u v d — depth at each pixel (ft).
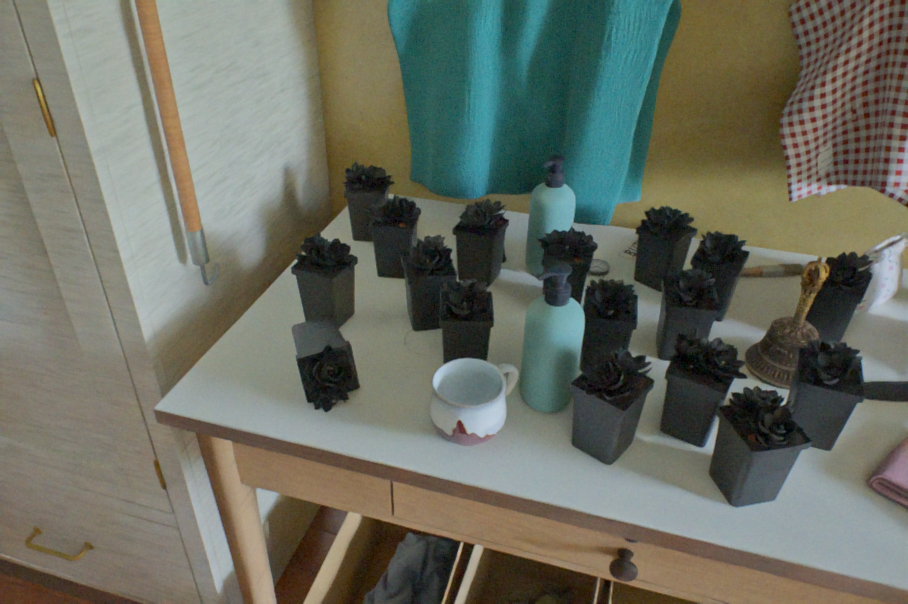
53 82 2.616
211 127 3.455
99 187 2.830
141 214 3.080
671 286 3.110
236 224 3.820
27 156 2.853
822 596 2.612
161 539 4.192
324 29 4.275
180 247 3.385
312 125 4.462
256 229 4.029
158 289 3.281
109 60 2.750
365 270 3.881
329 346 2.864
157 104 2.933
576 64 3.629
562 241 3.381
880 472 2.641
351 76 4.388
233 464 3.213
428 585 4.725
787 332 3.062
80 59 2.614
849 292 3.188
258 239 4.069
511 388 2.903
